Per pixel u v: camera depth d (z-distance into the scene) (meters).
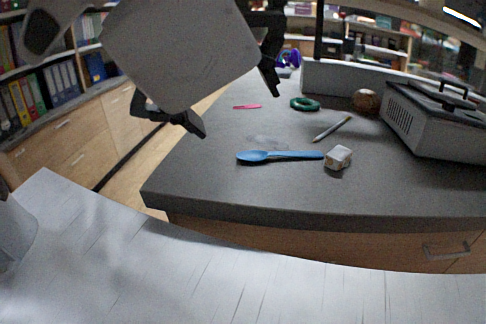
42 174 0.401
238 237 0.347
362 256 0.332
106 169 1.610
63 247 0.243
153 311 0.191
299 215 0.264
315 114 0.527
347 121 0.495
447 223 0.231
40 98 1.000
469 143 0.292
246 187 0.299
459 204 0.239
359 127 0.468
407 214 0.239
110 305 0.187
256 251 0.265
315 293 0.211
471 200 0.242
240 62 0.157
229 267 0.245
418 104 0.328
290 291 0.216
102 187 1.632
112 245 0.261
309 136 0.425
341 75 0.627
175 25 0.114
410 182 0.295
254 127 0.460
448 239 0.278
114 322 0.171
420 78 0.605
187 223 0.351
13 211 0.214
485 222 0.216
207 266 0.246
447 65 3.794
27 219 0.245
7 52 0.661
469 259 0.309
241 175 0.322
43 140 0.959
